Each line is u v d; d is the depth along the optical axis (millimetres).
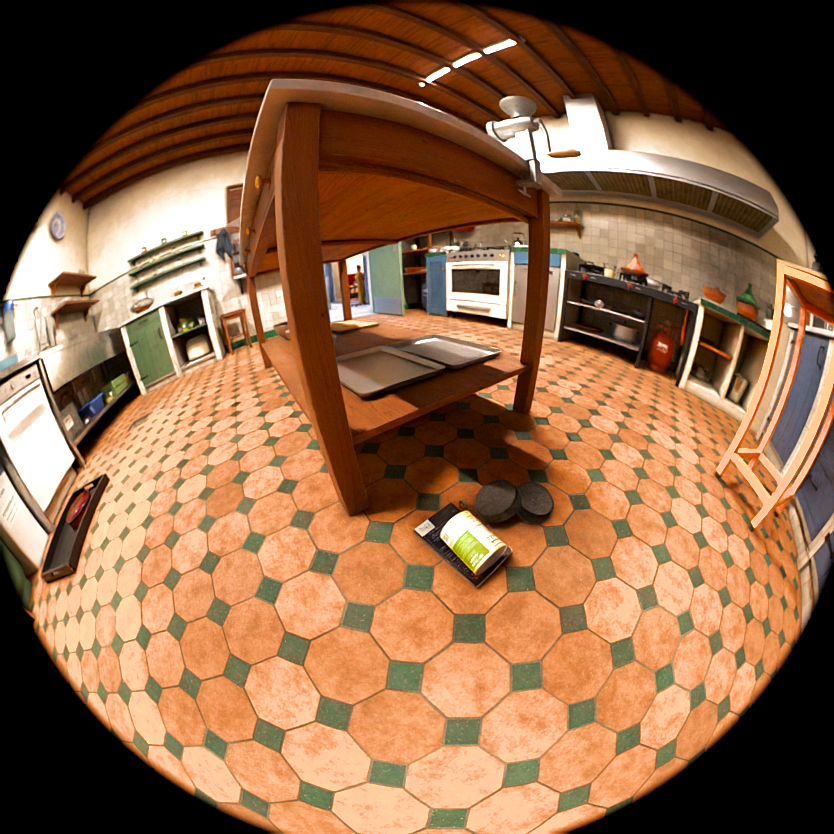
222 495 580
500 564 427
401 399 599
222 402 1155
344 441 447
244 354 2200
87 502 354
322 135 165
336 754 116
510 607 350
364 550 470
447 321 2745
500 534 489
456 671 260
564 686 198
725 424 762
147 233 1020
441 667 268
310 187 207
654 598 272
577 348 1839
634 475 581
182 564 366
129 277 1141
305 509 560
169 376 1798
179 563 365
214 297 2143
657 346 1378
